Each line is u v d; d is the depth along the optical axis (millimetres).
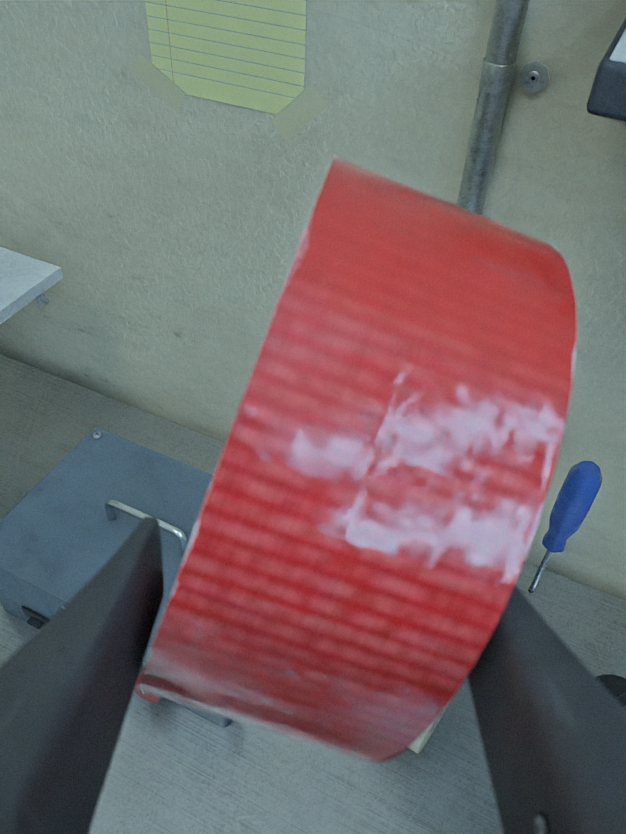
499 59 392
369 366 108
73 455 594
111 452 598
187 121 536
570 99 407
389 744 127
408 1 412
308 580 108
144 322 713
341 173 131
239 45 477
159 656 119
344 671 115
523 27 394
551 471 110
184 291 657
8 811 77
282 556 107
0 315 576
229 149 535
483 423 109
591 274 469
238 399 724
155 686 130
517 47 389
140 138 566
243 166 539
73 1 513
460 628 110
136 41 511
